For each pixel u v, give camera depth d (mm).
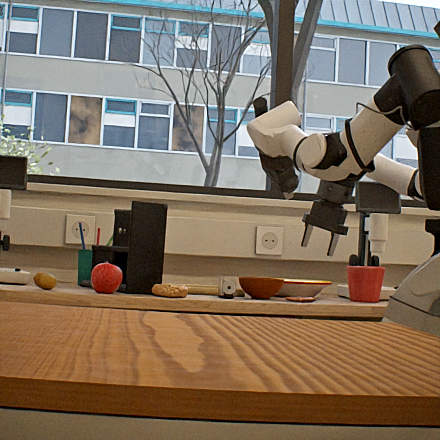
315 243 3343
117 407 714
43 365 788
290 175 2716
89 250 2993
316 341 1136
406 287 2366
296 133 2498
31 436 708
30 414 710
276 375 817
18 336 992
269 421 725
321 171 2376
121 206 3266
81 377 737
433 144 2312
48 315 1273
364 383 789
